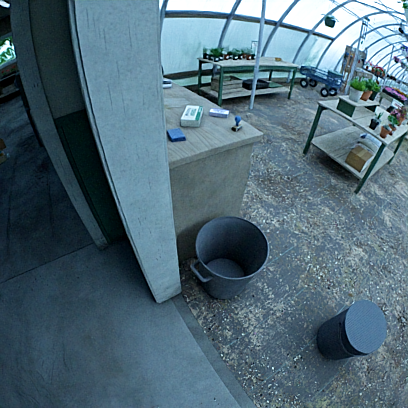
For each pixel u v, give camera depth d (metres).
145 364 1.034
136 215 0.681
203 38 3.073
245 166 1.157
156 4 0.313
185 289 1.374
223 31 3.044
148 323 1.207
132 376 0.978
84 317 1.192
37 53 0.594
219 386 0.961
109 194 1.294
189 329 1.193
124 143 0.496
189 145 0.922
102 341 1.102
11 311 1.123
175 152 0.883
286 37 3.686
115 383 0.937
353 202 1.966
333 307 1.256
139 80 0.411
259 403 0.881
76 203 1.179
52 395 0.801
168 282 1.147
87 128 0.953
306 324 1.193
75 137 0.946
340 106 1.877
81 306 1.240
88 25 0.279
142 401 0.881
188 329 1.193
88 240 1.600
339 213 1.857
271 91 3.628
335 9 2.781
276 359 1.056
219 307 1.293
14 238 1.555
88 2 0.246
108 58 0.345
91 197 1.231
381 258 1.498
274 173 2.224
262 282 1.411
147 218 0.718
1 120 3.604
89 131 0.969
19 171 2.218
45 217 1.738
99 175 1.168
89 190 1.192
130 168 0.553
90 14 0.265
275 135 2.809
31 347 0.987
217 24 2.883
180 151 0.889
